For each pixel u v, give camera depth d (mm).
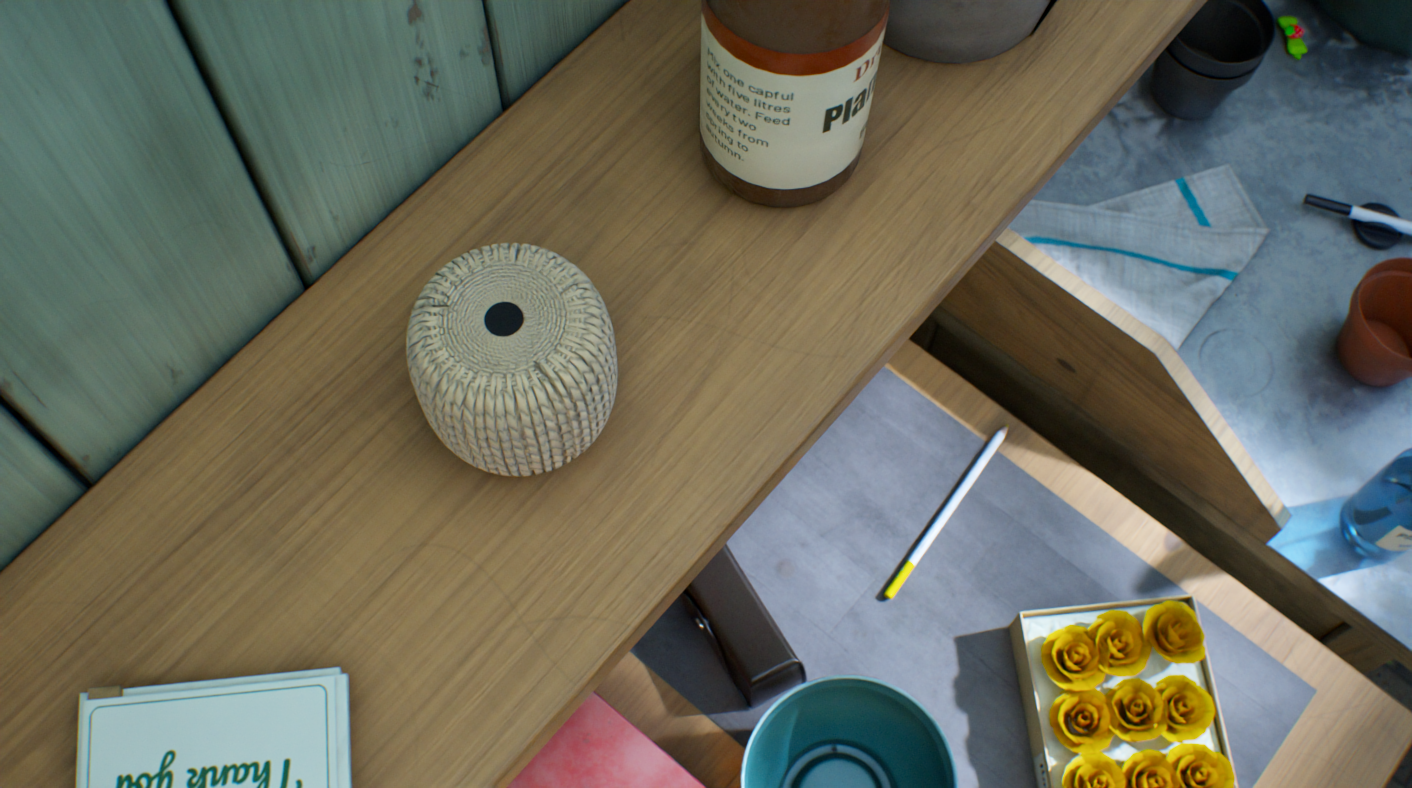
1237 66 1406
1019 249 1263
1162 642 1178
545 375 510
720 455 571
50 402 513
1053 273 1254
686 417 578
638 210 618
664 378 585
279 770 502
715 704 1208
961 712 1210
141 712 509
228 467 564
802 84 535
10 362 482
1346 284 1441
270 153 527
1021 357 1383
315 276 605
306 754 504
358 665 532
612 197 620
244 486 561
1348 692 1223
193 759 502
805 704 1144
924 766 1139
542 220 615
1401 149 1513
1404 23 1504
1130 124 1516
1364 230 1457
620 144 632
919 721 1117
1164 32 667
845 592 1252
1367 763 1197
